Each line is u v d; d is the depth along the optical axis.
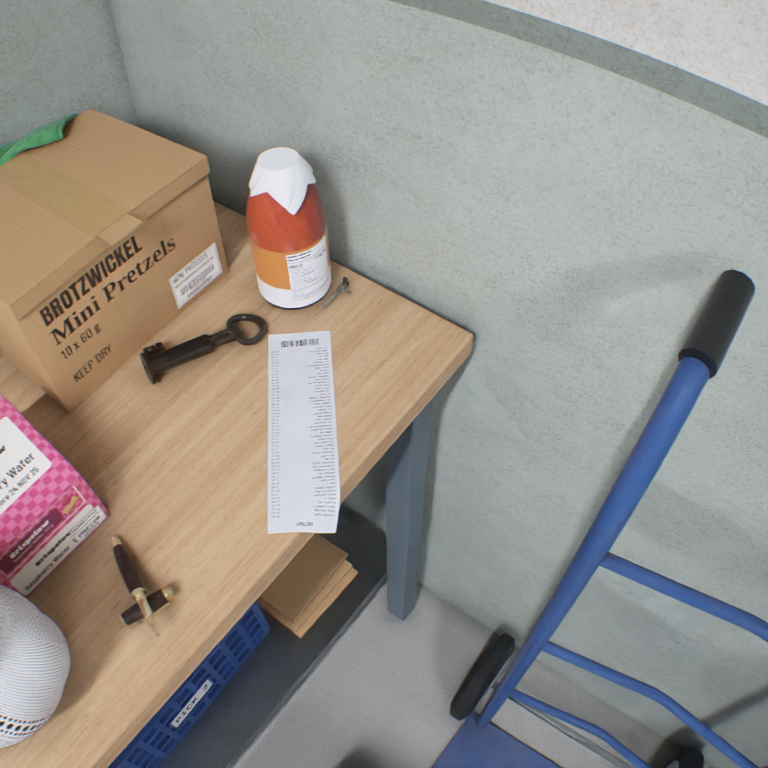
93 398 0.746
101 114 0.781
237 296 0.834
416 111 0.647
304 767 1.314
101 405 0.741
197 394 0.749
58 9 0.745
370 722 1.372
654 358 0.676
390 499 1.076
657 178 0.537
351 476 0.695
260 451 0.707
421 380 0.759
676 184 0.529
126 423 0.727
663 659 1.093
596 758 1.314
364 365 0.771
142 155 0.721
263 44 0.702
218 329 0.803
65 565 0.629
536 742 1.340
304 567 1.321
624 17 0.455
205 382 0.758
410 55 0.602
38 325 0.638
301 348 0.785
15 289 0.602
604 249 0.624
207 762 1.117
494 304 0.774
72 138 0.751
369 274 0.880
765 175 0.471
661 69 0.467
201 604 0.611
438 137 0.654
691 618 0.953
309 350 0.783
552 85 0.537
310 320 0.810
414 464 0.964
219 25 0.719
